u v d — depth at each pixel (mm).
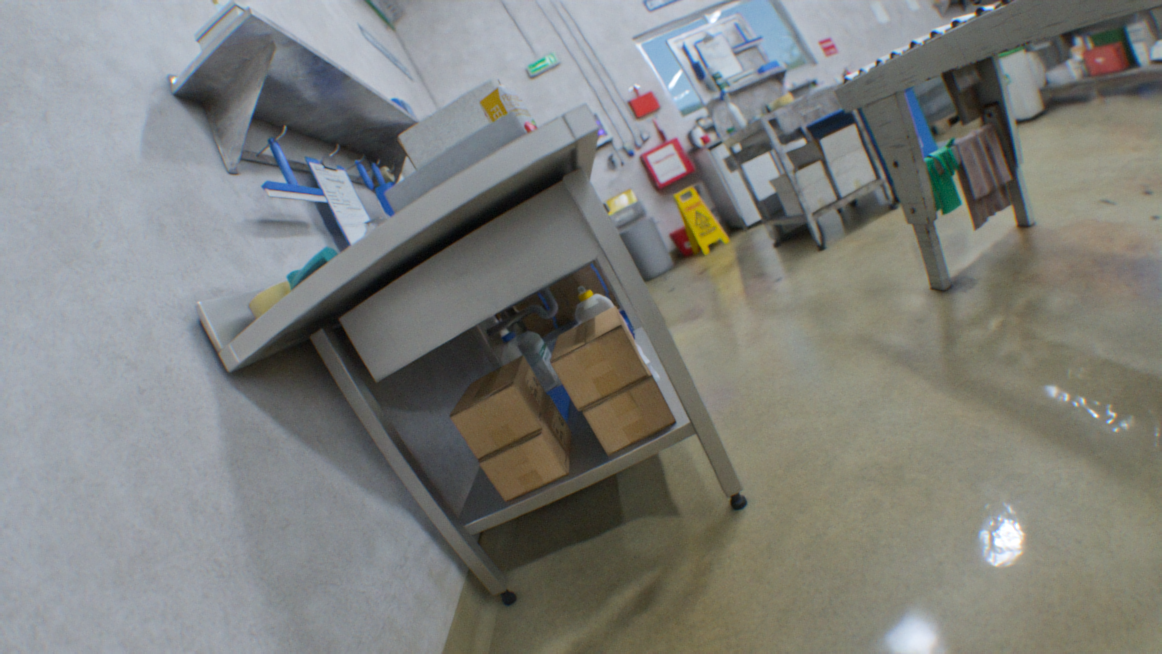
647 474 1190
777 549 708
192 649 322
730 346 1701
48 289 315
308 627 505
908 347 994
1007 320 791
